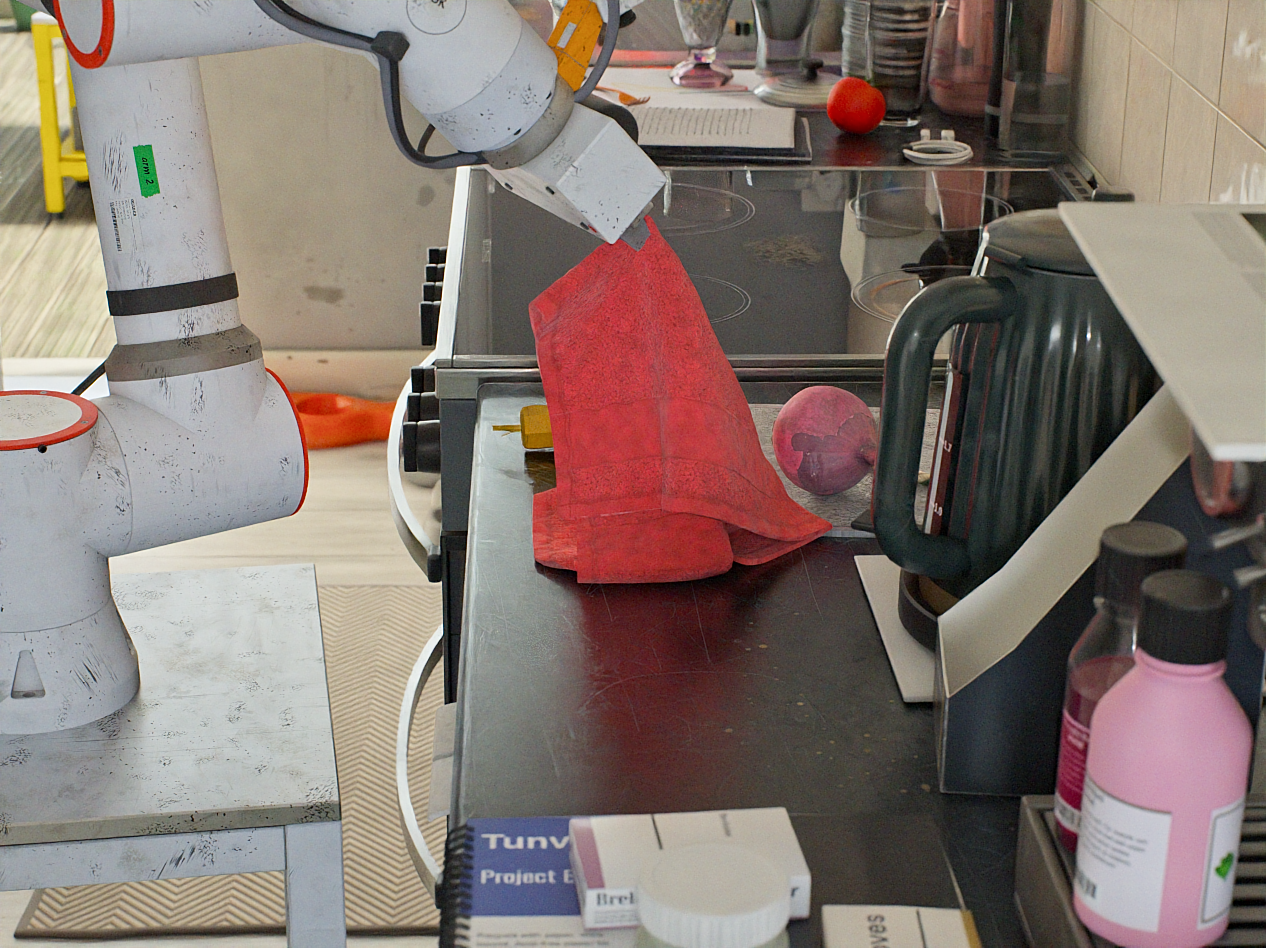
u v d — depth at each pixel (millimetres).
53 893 2858
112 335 4847
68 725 1720
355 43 1311
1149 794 961
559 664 1385
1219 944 1000
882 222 2220
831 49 3350
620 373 1501
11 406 1724
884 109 2592
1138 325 888
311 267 4334
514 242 2144
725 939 950
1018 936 1122
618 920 1052
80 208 5736
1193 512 1183
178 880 2887
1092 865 991
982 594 1313
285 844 1636
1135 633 1208
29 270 5260
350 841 2978
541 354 1495
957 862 1184
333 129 4244
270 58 4195
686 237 2166
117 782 1648
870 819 1147
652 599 1470
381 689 3367
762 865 984
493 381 1847
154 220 1729
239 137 4243
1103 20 2391
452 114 1354
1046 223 1348
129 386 1745
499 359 1841
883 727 1316
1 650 1703
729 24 3358
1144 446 1275
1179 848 967
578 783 1254
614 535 1498
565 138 1377
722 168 2395
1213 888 979
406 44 1306
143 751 1690
